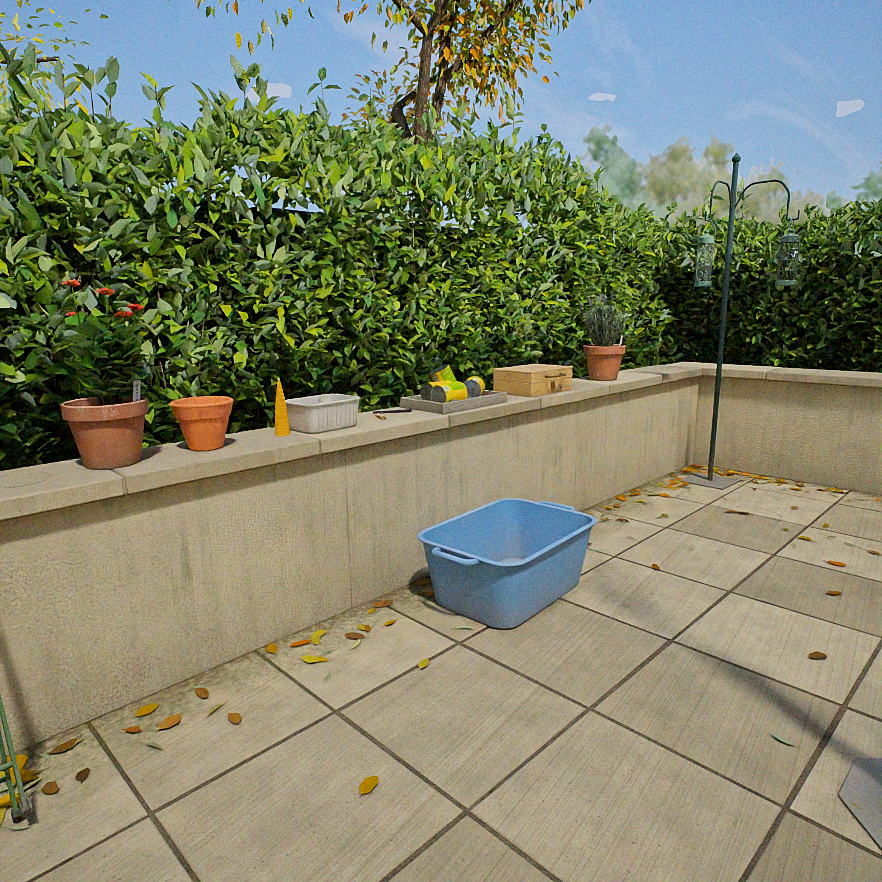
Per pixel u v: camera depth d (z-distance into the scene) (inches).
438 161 100.92
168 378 74.81
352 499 72.07
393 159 89.31
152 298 72.14
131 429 55.07
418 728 53.38
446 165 101.20
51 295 60.53
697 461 138.54
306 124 82.78
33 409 66.52
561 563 73.94
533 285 116.53
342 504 71.14
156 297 74.62
